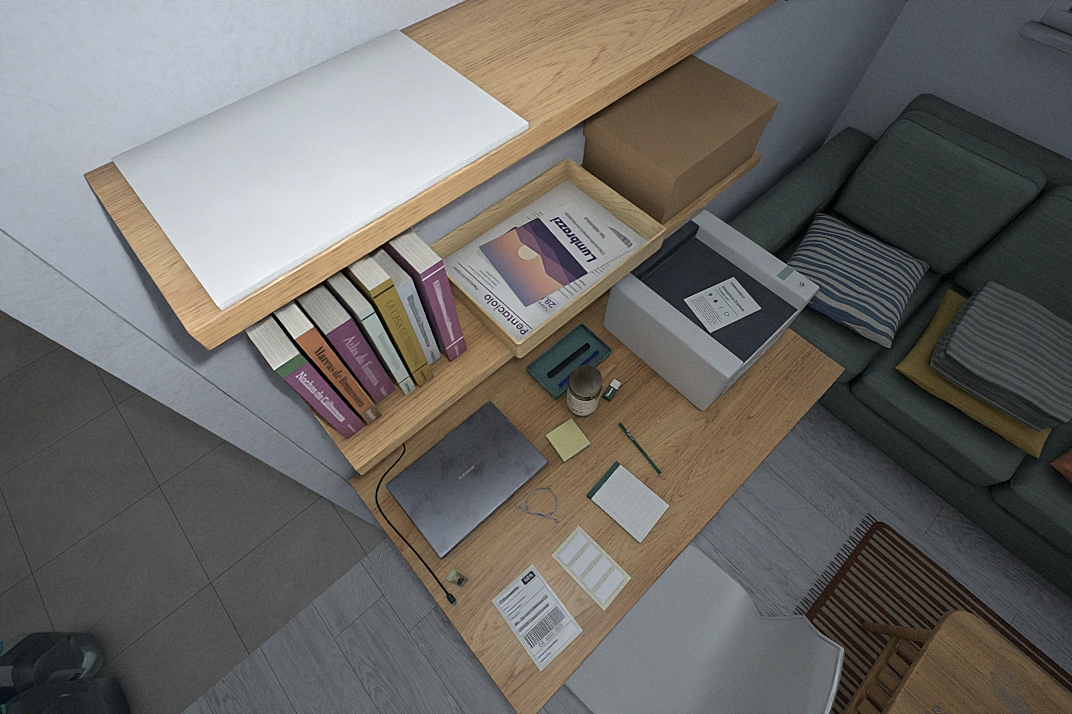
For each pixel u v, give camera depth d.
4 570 1.702
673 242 1.189
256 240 0.374
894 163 1.655
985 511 1.565
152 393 0.602
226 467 1.874
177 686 1.538
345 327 0.542
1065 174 1.489
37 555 1.725
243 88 0.461
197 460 1.887
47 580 1.686
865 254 1.646
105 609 1.642
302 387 0.532
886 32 1.684
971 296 1.546
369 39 0.510
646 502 1.068
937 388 1.462
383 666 1.560
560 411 1.182
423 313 0.626
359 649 1.583
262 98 0.458
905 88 1.767
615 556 1.025
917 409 1.520
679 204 0.843
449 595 0.986
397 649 1.583
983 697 1.161
